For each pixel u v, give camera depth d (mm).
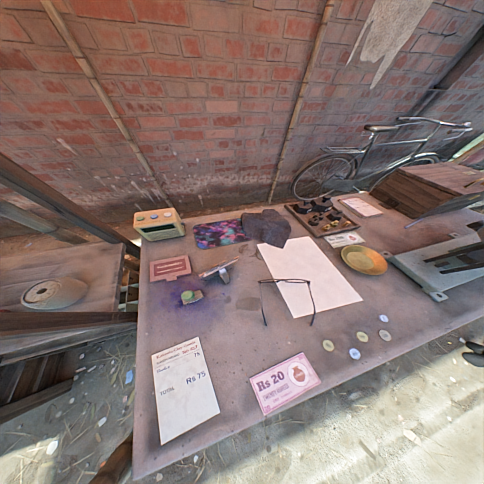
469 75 1233
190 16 668
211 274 332
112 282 383
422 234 572
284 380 283
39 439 680
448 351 958
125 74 763
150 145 1078
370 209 647
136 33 669
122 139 1002
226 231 541
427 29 914
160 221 430
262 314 343
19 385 675
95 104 828
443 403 802
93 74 705
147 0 610
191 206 1751
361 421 751
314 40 831
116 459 228
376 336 339
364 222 608
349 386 833
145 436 236
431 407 791
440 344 983
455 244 492
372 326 352
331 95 1097
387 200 688
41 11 576
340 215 579
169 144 1106
